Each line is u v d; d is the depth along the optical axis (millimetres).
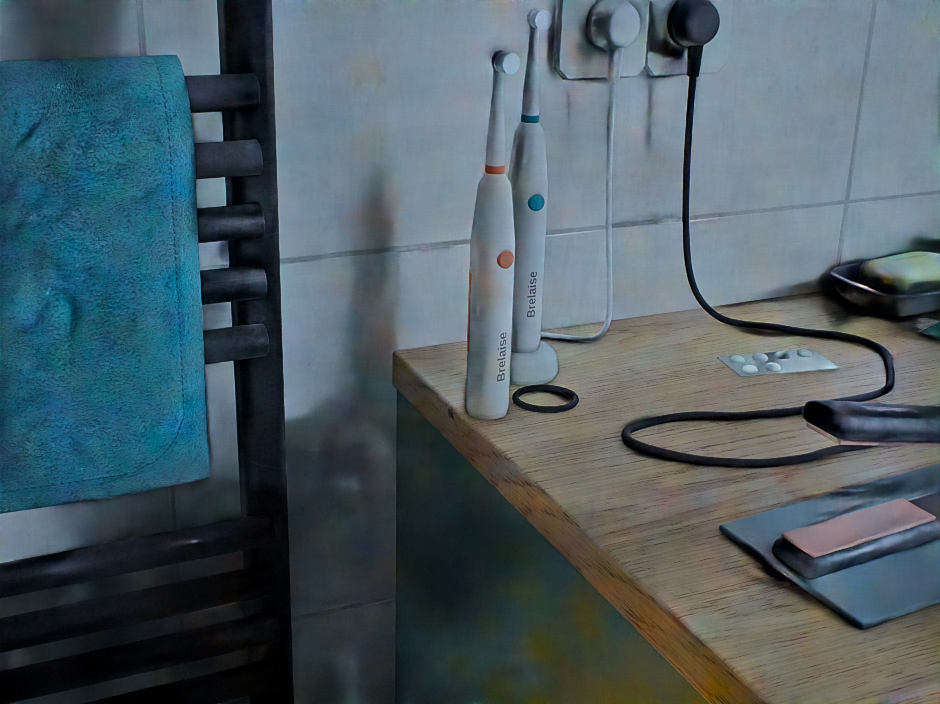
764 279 1062
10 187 663
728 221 1024
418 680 987
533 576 761
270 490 837
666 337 973
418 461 921
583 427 810
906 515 668
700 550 666
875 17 1015
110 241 698
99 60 690
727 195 1014
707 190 1004
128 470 750
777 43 983
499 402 814
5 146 656
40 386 710
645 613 632
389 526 985
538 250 858
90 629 800
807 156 1036
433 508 905
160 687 851
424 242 910
